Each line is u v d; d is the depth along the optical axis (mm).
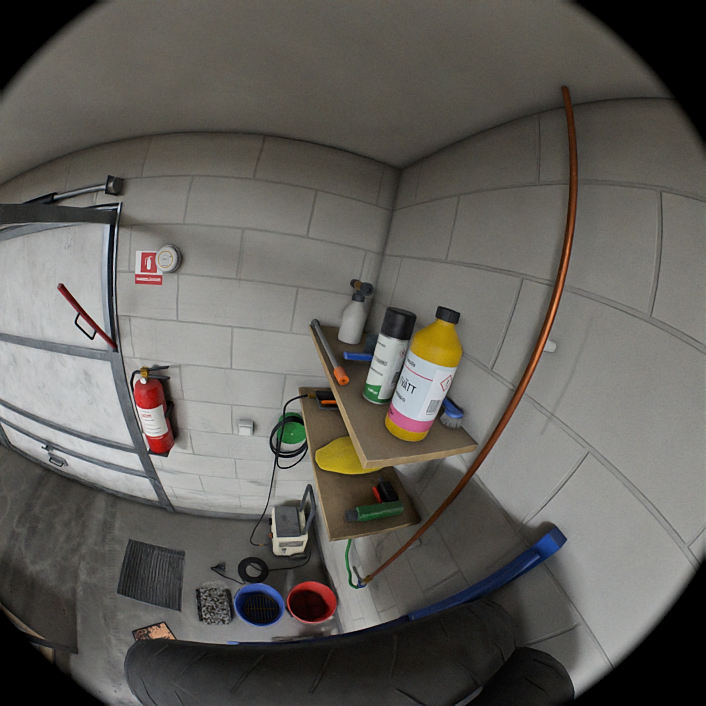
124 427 1006
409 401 373
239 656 67
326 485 597
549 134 203
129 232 651
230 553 1188
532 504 254
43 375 721
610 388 176
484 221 426
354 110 446
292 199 780
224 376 1001
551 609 108
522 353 342
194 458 1149
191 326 879
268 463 1273
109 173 503
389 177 811
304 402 960
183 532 1200
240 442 1168
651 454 90
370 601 616
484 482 370
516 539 253
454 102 303
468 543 351
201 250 774
